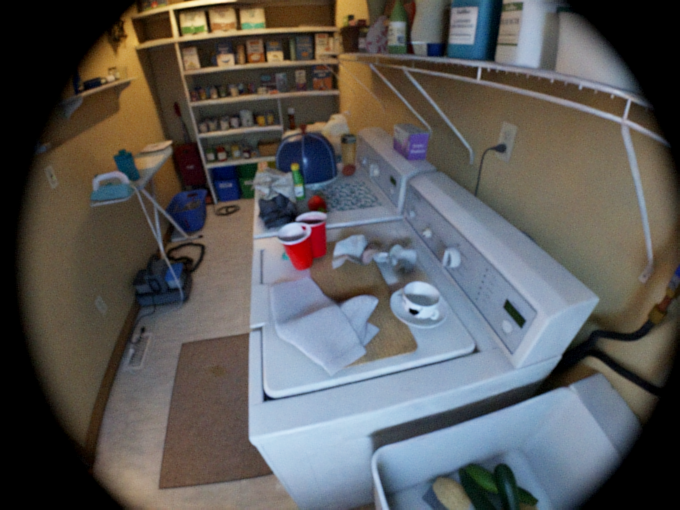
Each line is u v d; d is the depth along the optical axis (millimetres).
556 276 576
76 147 1452
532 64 463
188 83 2608
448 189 914
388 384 593
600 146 582
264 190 1208
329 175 1402
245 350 1720
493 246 678
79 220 1457
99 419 1314
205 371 1600
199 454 1244
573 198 680
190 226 2791
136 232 2114
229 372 1600
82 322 1372
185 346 1734
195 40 2562
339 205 1232
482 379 596
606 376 639
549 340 566
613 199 577
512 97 809
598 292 647
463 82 1016
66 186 1358
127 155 1583
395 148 1232
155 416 1383
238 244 2635
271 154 3156
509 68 436
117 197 1502
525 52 455
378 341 660
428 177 994
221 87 2699
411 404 565
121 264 1850
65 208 1342
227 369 1615
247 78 2913
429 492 695
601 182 598
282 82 2898
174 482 1135
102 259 1641
